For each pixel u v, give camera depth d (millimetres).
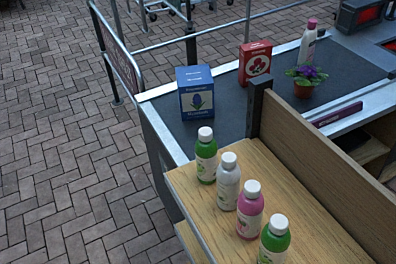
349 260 732
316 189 844
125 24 4097
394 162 2177
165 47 3639
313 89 1512
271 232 627
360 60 1734
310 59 1680
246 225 732
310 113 1447
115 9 2458
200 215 836
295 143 855
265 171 923
